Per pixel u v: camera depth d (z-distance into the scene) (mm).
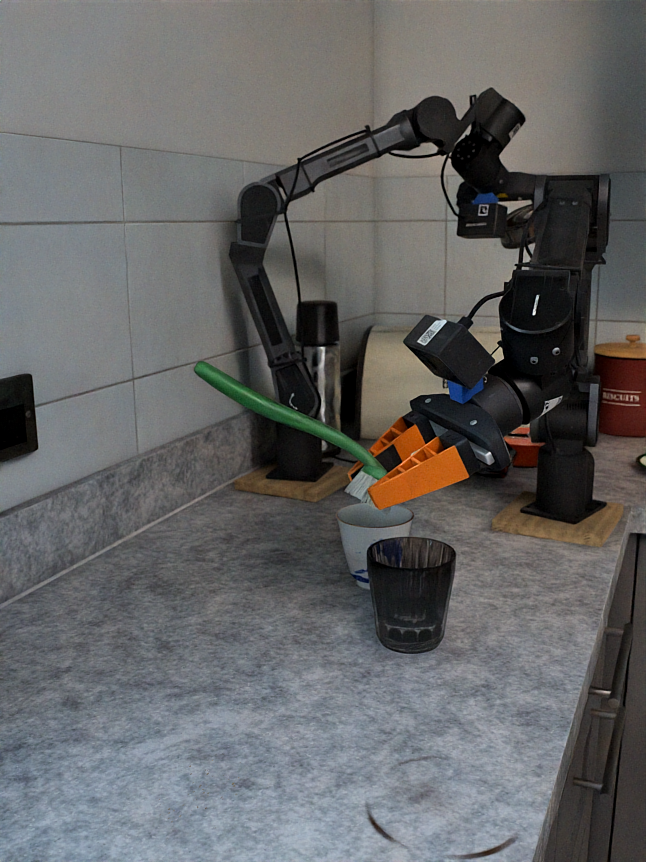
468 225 1302
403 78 1836
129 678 782
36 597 954
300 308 1251
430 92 1821
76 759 661
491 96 1227
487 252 1840
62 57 973
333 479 1331
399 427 787
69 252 1003
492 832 576
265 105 1423
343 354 1807
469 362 704
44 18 941
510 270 1830
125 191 1090
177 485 1238
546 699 740
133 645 844
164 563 1050
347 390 1811
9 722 711
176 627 882
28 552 964
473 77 1780
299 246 1570
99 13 1024
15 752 669
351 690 759
